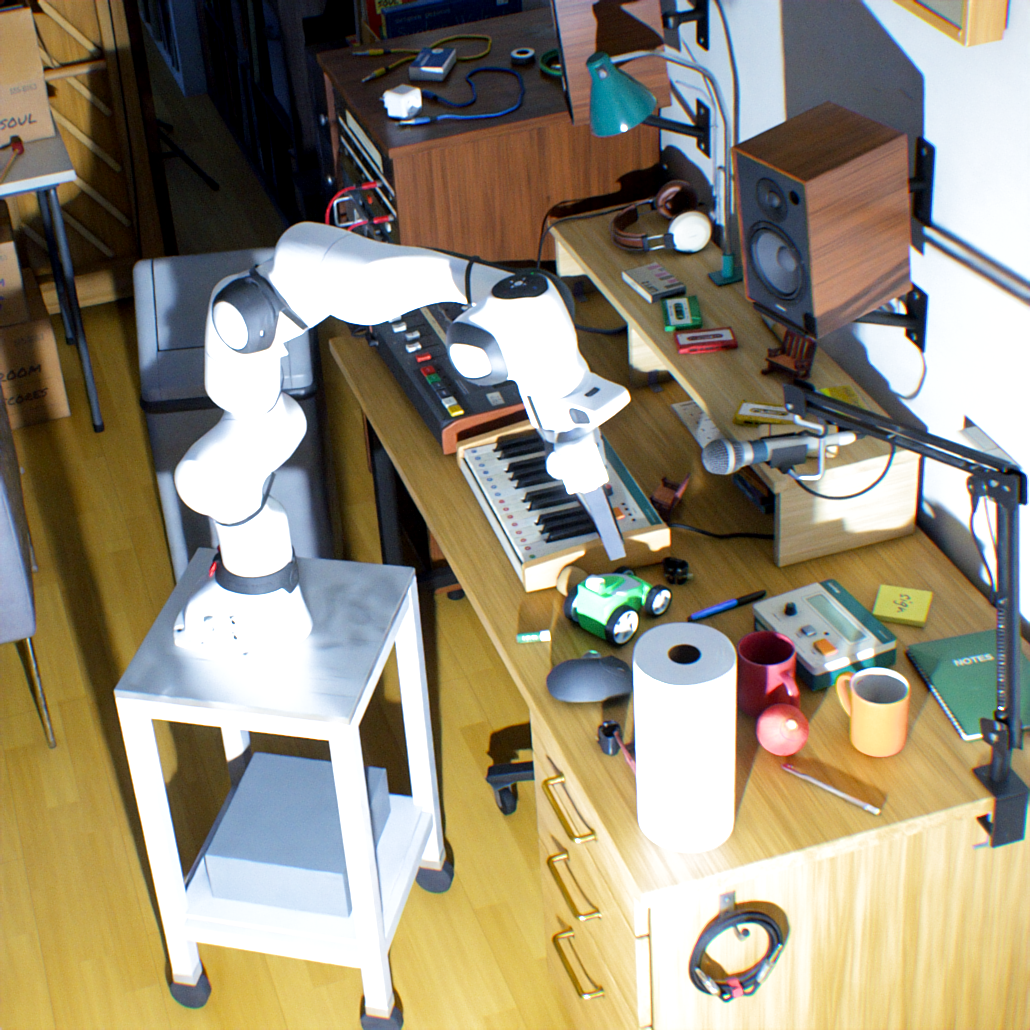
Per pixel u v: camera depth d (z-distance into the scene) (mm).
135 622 4433
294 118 5521
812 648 2867
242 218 6127
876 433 2630
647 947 2727
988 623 2944
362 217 4214
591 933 2956
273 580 3062
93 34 5289
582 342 3775
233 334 2693
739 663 2804
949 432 3043
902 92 2945
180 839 3827
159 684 3085
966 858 2797
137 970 3555
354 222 4309
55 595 4555
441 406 3506
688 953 2750
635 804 2707
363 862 3124
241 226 6080
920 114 2907
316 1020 3411
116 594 4531
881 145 2776
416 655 3324
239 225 6087
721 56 3570
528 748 3934
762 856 2599
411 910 3602
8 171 4775
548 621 3067
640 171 3911
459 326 2446
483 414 3466
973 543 3048
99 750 4077
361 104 3944
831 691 2856
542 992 3406
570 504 3243
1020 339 2774
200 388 3980
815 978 2844
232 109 6640
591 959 2994
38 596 4559
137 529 4745
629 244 3696
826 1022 2900
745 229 2929
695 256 3663
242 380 2852
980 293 2854
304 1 5359
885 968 2873
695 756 2532
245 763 3590
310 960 3528
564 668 2900
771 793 2695
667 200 3776
